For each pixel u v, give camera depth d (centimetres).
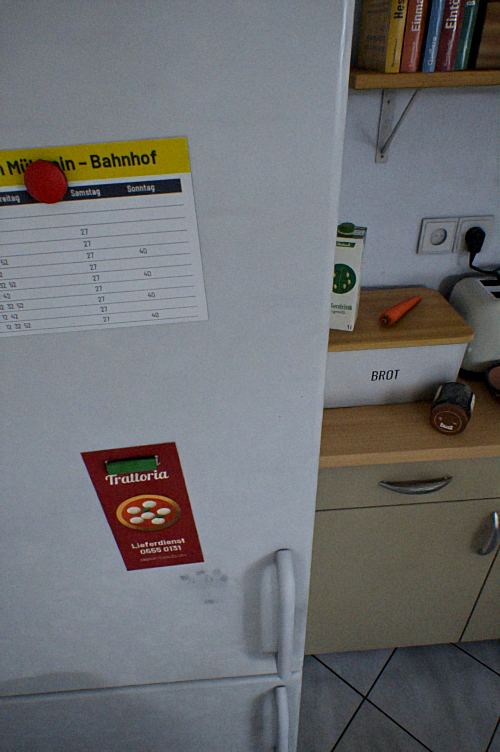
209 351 46.0
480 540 115.7
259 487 56.9
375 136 99.3
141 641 74.2
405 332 98.0
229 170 37.0
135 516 58.1
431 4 72.1
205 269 41.4
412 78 75.6
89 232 38.9
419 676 145.4
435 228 110.1
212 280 42.0
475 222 110.0
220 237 39.9
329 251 41.4
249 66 33.3
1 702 82.5
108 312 42.9
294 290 43.0
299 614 73.0
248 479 56.0
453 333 97.3
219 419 50.7
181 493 56.5
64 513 57.1
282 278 42.3
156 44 32.3
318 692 142.5
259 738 98.1
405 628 136.4
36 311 42.4
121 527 59.1
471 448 94.7
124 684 81.5
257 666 81.2
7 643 72.0
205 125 35.2
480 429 98.6
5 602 66.2
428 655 150.2
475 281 111.0
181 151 36.0
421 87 76.5
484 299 103.7
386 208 107.8
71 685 80.5
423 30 74.4
